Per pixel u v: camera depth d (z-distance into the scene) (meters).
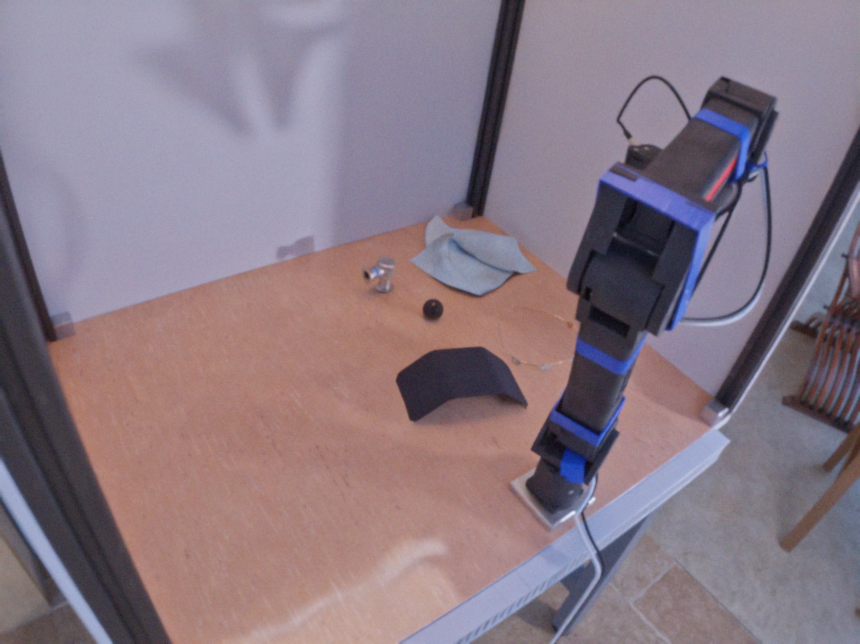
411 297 1.055
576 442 0.698
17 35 0.631
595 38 0.922
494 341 0.996
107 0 0.671
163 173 0.856
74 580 0.270
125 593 0.299
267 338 0.937
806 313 2.658
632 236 0.487
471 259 1.161
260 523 0.704
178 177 0.875
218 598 0.629
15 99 0.673
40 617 1.299
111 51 0.711
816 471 1.939
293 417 0.829
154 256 0.928
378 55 0.947
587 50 0.943
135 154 0.814
